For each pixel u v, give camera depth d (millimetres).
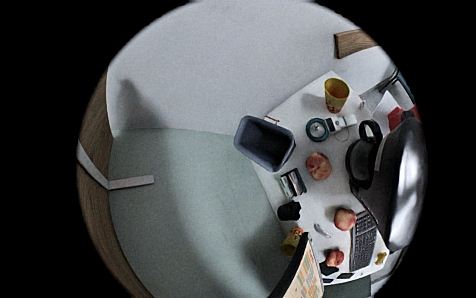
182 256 136
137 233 85
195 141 322
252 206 382
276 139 410
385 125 146
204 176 295
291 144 248
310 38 82
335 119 240
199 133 350
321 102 273
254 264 246
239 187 381
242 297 134
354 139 221
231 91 252
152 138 198
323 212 313
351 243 209
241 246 261
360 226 187
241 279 184
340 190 271
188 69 125
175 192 207
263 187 479
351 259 177
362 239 167
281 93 331
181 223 183
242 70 191
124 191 96
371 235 137
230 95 266
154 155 193
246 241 283
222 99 269
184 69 119
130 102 81
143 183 142
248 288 170
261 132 434
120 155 102
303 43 108
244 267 219
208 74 166
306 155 346
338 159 271
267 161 321
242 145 378
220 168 357
